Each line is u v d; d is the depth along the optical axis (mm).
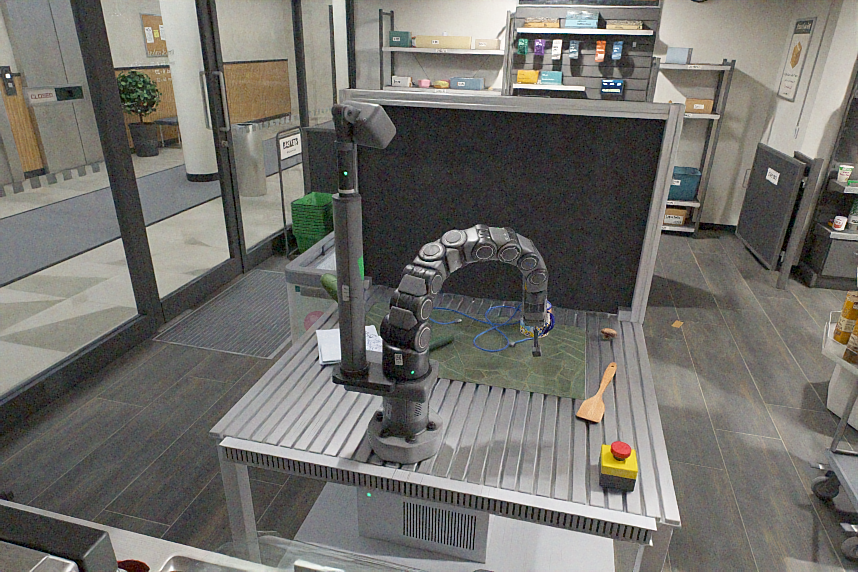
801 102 4422
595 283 1853
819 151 4290
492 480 1155
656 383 3098
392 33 5405
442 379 1493
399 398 1150
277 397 1402
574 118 1667
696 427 2750
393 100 1724
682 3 5034
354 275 1060
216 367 3142
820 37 4171
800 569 2015
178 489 2297
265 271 4424
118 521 2140
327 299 2236
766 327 3749
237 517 1387
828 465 2300
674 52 4935
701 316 3878
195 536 2084
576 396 1434
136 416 2726
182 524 2134
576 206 1765
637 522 1066
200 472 2389
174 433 2617
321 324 1763
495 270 1922
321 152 4909
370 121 949
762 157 4758
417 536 1753
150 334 3438
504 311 1877
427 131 1782
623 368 1565
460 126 1758
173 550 894
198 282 3851
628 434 1301
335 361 1544
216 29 3690
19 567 425
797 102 4505
